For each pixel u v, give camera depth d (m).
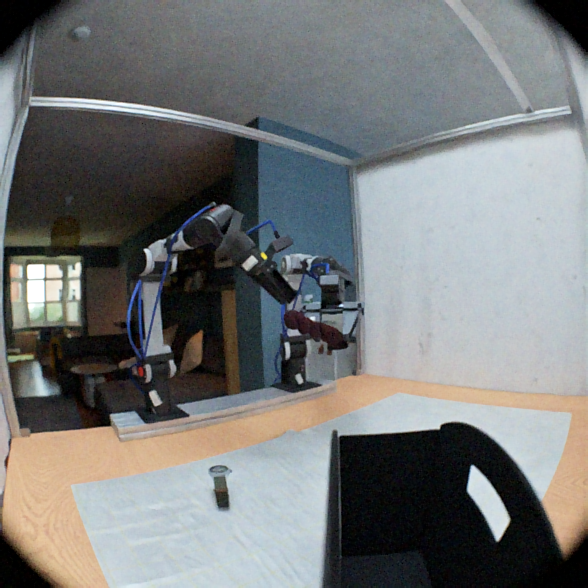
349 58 1.697
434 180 1.211
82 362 3.818
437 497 0.340
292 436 0.818
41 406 3.013
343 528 0.370
